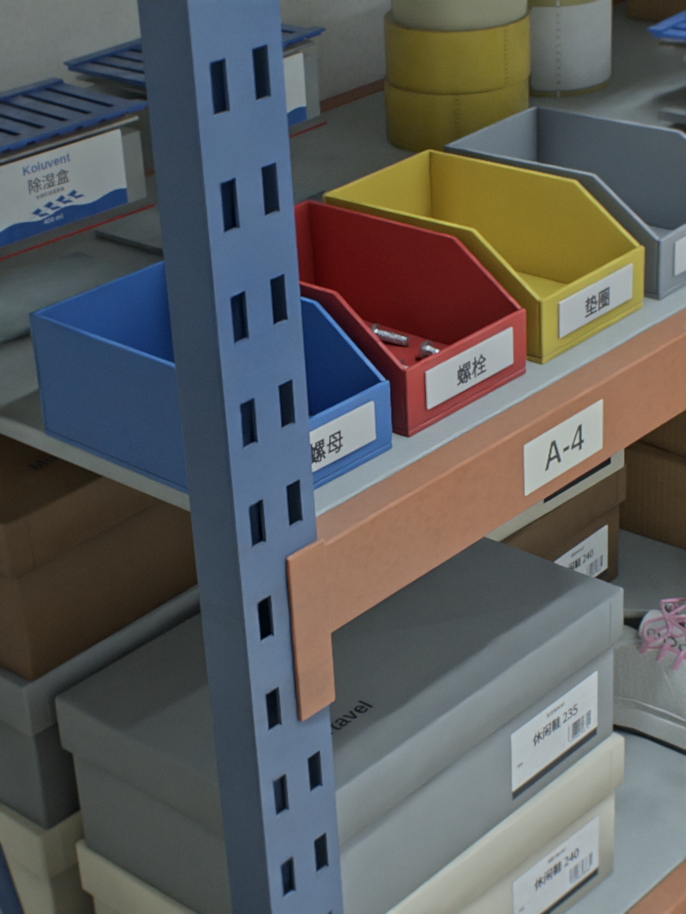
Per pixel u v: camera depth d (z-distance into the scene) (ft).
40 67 4.436
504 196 3.812
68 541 3.757
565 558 5.219
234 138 2.555
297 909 3.143
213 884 3.630
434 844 3.744
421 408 3.247
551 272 3.805
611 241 3.676
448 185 3.900
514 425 3.268
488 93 4.545
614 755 4.142
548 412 3.309
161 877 3.753
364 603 3.054
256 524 2.946
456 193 3.894
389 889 3.667
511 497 3.288
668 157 3.964
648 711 4.731
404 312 3.599
